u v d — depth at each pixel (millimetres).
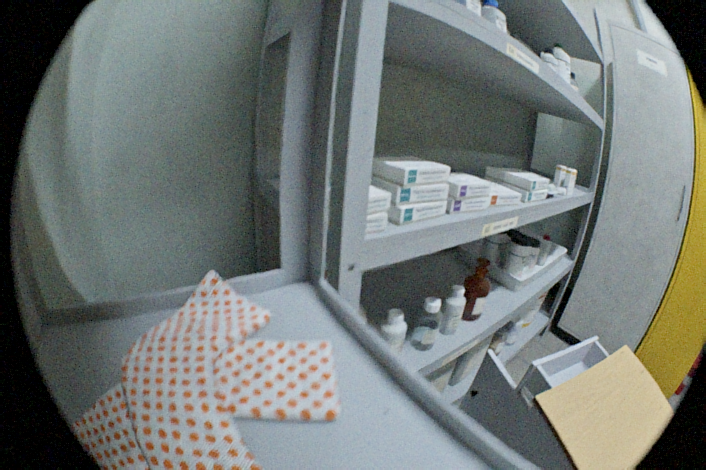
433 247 490
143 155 534
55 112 178
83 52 211
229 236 746
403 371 203
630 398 358
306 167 287
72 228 317
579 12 1152
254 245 798
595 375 480
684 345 549
